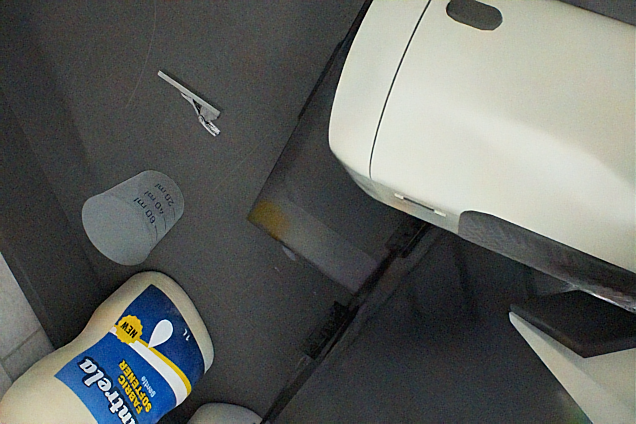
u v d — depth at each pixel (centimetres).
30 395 43.0
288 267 49.0
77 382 44.6
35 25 47.4
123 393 47.2
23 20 47.6
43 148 53.0
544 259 13.1
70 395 43.9
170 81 44.3
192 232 51.1
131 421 47.3
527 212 11.2
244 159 45.9
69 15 45.8
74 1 45.1
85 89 48.4
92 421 44.5
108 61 46.4
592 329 11.7
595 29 10.9
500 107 10.6
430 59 10.8
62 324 54.3
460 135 10.9
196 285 53.7
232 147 45.8
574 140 10.4
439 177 11.5
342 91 11.6
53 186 54.7
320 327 48.3
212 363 57.6
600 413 10.2
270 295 51.0
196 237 51.2
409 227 34.9
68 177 53.5
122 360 48.0
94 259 57.1
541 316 12.9
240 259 50.5
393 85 11.0
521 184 10.9
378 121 11.3
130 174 50.7
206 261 52.0
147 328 50.2
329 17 38.7
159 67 45.0
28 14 47.1
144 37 44.3
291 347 52.9
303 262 48.2
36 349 54.0
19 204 51.8
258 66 42.0
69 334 54.8
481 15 10.8
